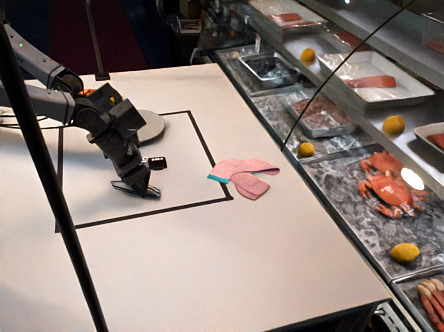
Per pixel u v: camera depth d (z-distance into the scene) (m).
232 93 1.519
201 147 1.234
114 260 0.881
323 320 0.830
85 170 1.129
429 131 1.241
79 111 0.825
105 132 0.901
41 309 0.786
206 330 0.757
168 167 1.150
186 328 0.759
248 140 1.270
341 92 1.468
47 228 0.953
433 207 1.387
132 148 0.973
